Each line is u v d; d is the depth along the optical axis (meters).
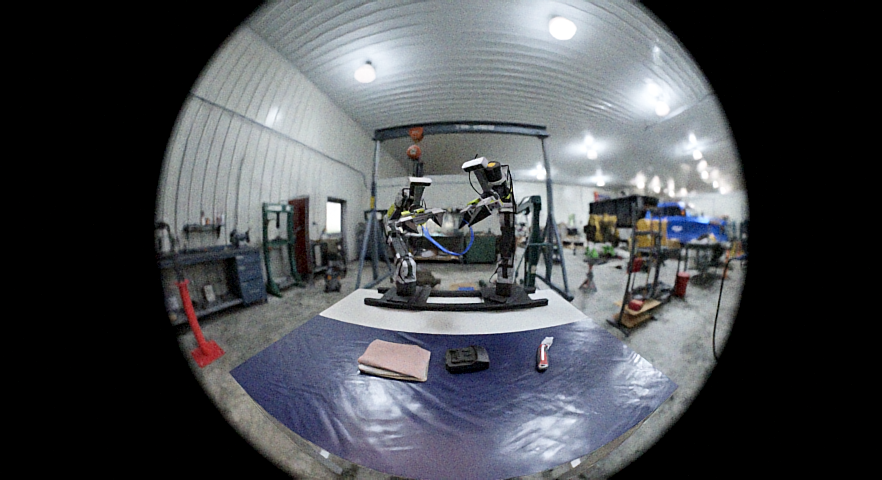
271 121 1.915
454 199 5.882
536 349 0.429
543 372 0.326
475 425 0.201
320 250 3.921
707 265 1.048
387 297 0.785
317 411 0.165
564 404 0.206
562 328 0.512
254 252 1.588
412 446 0.146
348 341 0.453
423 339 0.521
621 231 5.744
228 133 1.035
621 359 0.262
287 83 1.900
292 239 2.605
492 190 0.563
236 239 1.411
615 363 0.260
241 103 1.053
